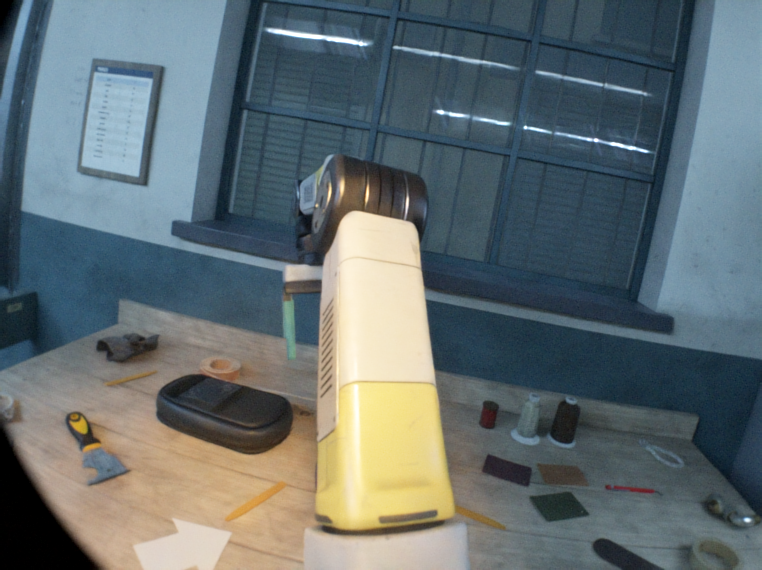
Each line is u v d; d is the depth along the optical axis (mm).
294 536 594
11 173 1131
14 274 1178
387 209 393
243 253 1136
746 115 1043
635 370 1113
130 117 1103
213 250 1139
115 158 1114
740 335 1092
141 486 606
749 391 1103
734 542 697
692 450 1047
